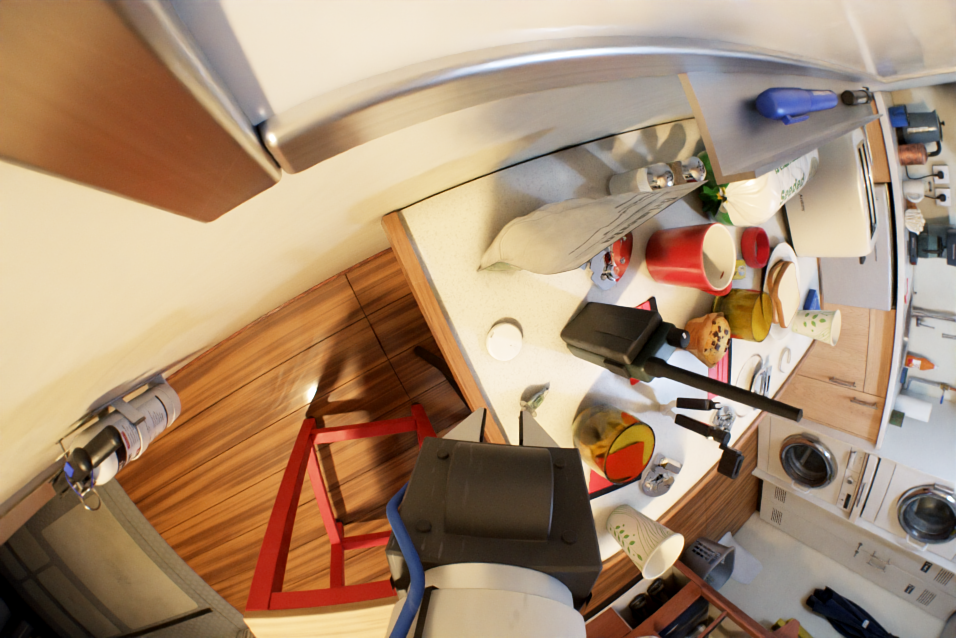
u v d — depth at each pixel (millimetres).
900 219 731
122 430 315
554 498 139
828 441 1428
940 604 591
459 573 101
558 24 52
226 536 912
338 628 340
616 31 60
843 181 399
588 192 384
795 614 1373
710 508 1934
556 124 217
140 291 100
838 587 1313
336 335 989
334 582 775
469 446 141
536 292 379
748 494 2162
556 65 63
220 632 911
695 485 558
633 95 191
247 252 163
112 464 274
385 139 117
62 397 125
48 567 527
